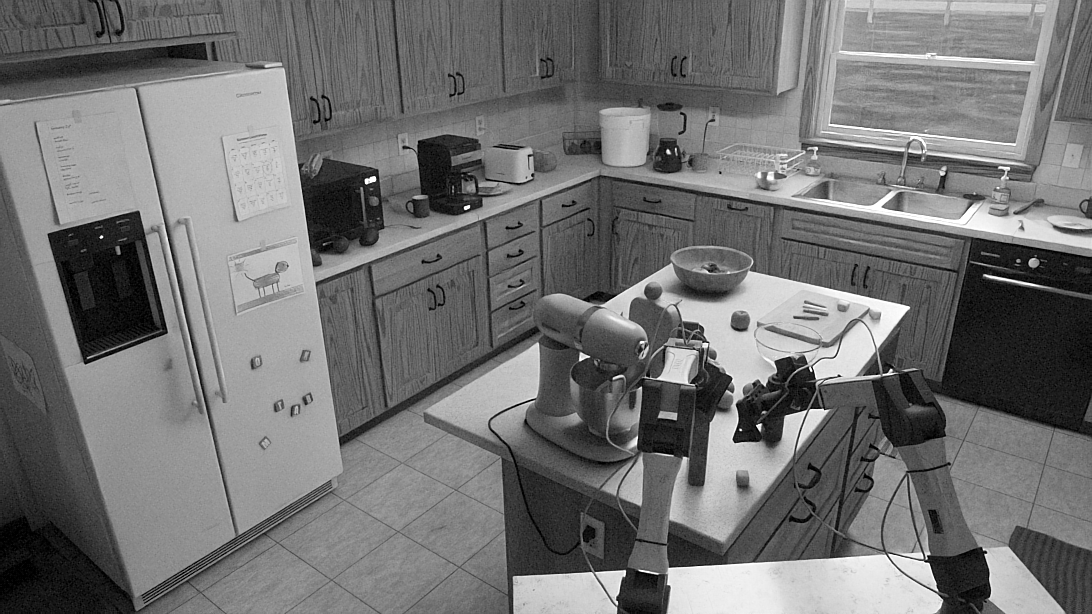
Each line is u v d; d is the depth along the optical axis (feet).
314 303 9.493
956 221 11.610
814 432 6.566
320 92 10.776
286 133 8.621
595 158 15.890
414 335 12.049
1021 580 4.732
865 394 4.720
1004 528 9.695
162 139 7.525
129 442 7.977
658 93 16.039
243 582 9.145
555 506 6.406
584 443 6.227
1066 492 10.311
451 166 12.061
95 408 7.608
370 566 9.364
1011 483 10.530
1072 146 11.858
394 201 12.661
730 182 13.946
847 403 4.896
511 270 13.633
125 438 7.932
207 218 8.102
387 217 12.419
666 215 14.635
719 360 7.716
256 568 9.360
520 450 6.356
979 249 11.389
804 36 13.875
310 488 10.141
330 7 10.581
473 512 10.266
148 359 7.938
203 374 8.495
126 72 8.343
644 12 14.504
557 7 14.472
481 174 14.864
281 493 9.768
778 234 13.359
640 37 14.728
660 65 14.675
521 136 16.153
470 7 12.689
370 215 11.435
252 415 9.140
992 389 11.942
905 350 12.578
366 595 8.925
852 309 8.596
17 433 9.259
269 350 9.121
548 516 6.506
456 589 8.988
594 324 6.007
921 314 12.226
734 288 9.409
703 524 5.463
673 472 4.301
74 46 7.365
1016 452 11.192
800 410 5.438
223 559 9.513
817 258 13.021
